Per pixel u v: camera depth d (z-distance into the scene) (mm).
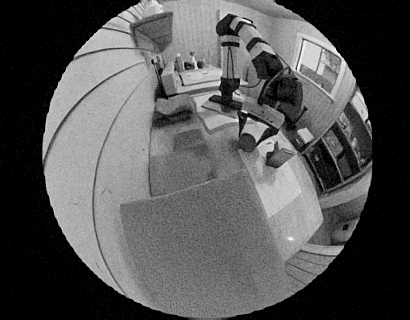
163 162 305
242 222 96
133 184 212
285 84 142
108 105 144
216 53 1243
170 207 114
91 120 93
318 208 174
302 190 231
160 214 108
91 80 61
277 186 255
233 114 420
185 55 1160
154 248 75
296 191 234
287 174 271
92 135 97
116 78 158
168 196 124
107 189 116
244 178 124
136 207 110
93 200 73
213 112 450
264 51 121
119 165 174
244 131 378
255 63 169
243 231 89
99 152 113
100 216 72
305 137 1094
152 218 103
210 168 292
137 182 233
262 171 286
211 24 656
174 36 762
